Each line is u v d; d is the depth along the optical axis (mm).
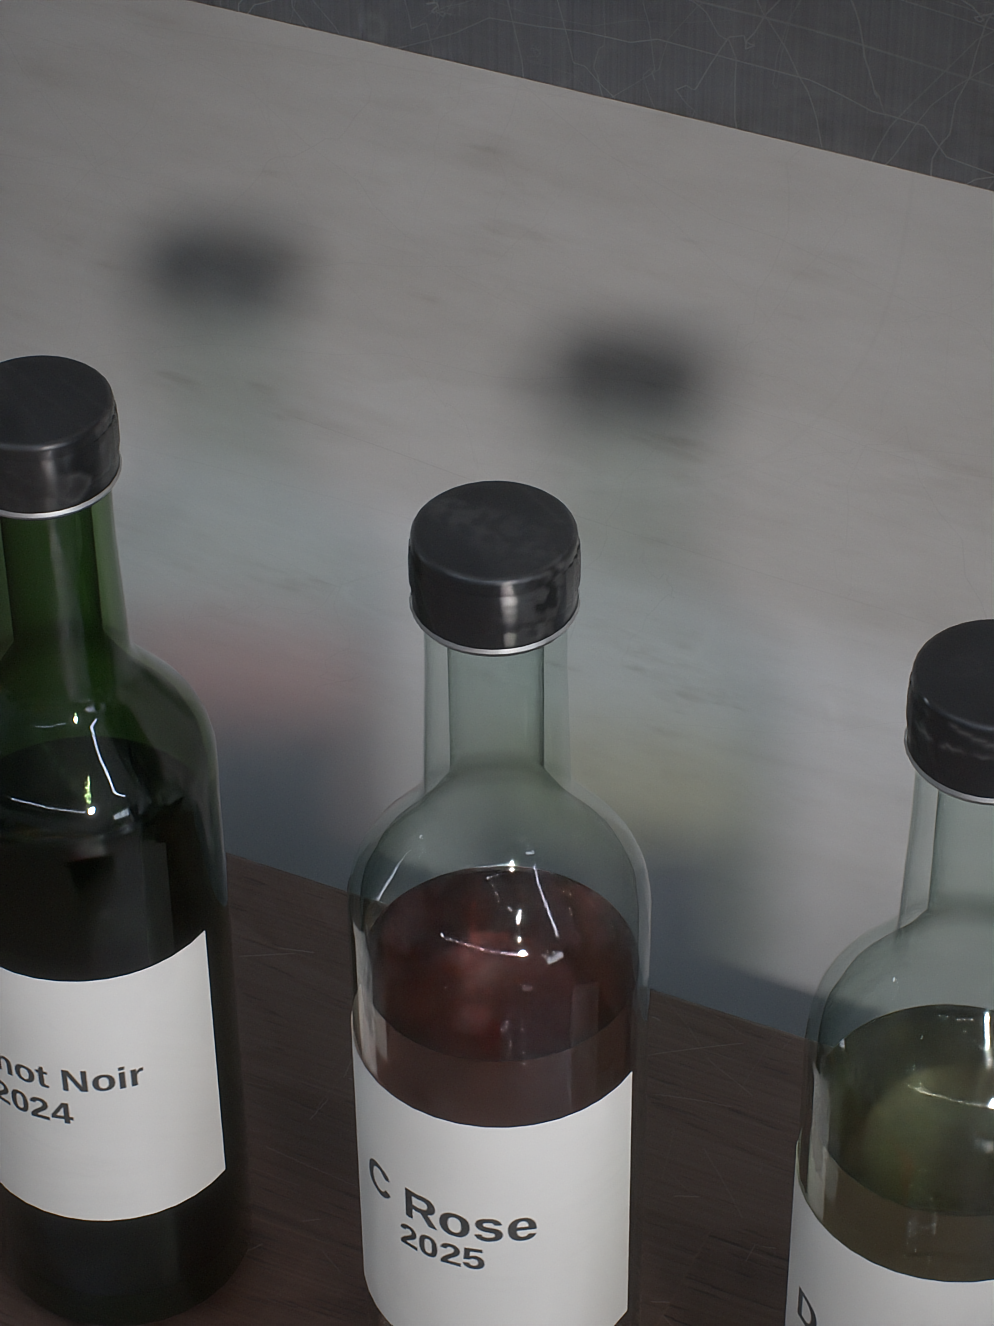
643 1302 901
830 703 949
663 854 1007
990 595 905
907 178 845
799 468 908
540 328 917
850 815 968
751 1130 944
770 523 922
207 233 946
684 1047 966
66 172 955
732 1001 1029
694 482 925
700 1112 949
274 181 926
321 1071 961
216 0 604
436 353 937
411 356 941
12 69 942
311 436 972
